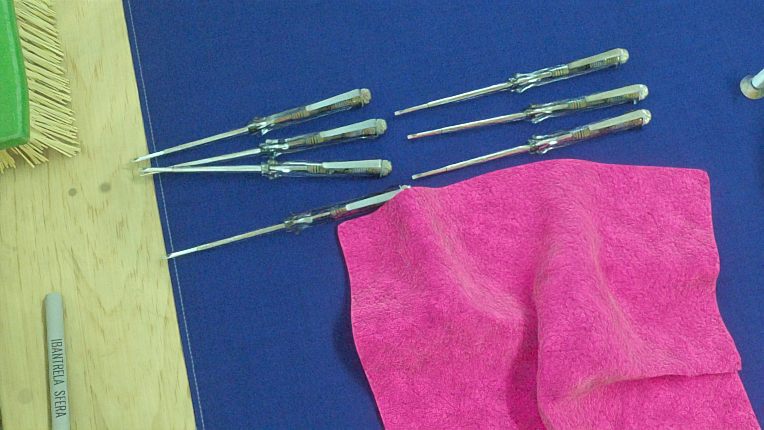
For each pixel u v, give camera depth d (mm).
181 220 471
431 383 439
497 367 440
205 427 438
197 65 499
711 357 436
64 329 454
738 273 463
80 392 444
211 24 507
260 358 448
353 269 458
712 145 485
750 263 464
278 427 438
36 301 458
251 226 470
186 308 456
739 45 504
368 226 463
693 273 447
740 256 465
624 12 510
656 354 433
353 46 503
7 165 478
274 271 462
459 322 425
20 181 479
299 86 495
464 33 506
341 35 505
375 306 437
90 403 442
